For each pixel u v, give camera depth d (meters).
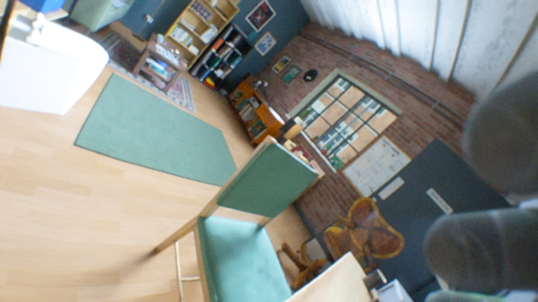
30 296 0.338
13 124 0.591
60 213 0.598
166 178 1.310
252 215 1.845
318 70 3.581
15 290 0.311
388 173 2.209
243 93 4.107
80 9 1.295
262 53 4.464
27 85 0.623
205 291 0.547
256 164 0.662
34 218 0.495
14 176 0.502
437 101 2.029
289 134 3.136
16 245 0.390
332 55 3.486
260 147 0.661
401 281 1.366
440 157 1.518
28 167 0.574
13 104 0.615
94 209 0.745
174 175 1.398
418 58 2.286
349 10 2.673
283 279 0.771
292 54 4.257
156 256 0.842
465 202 1.259
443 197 1.398
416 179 1.609
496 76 1.265
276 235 1.895
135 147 1.253
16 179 0.504
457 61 1.684
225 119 3.428
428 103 2.103
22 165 0.553
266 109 3.437
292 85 3.884
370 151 2.455
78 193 0.723
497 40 1.066
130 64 2.009
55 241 0.517
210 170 1.850
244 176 0.672
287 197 0.886
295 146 3.181
